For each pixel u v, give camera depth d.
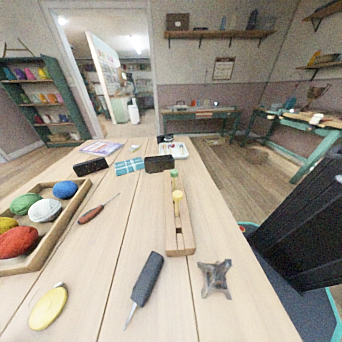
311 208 0.424
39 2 1.638
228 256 0.277
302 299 0.533
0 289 0.239
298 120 1.395
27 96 2.253
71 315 0.209
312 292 0.550
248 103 2.593
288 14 1.841
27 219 0.362
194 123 2.791
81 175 0.542
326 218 0.398
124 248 0.296
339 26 1.390
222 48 2.032
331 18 1.451
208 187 0.469
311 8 1.634
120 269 0.261
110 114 4.067
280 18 1.861
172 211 0.331
